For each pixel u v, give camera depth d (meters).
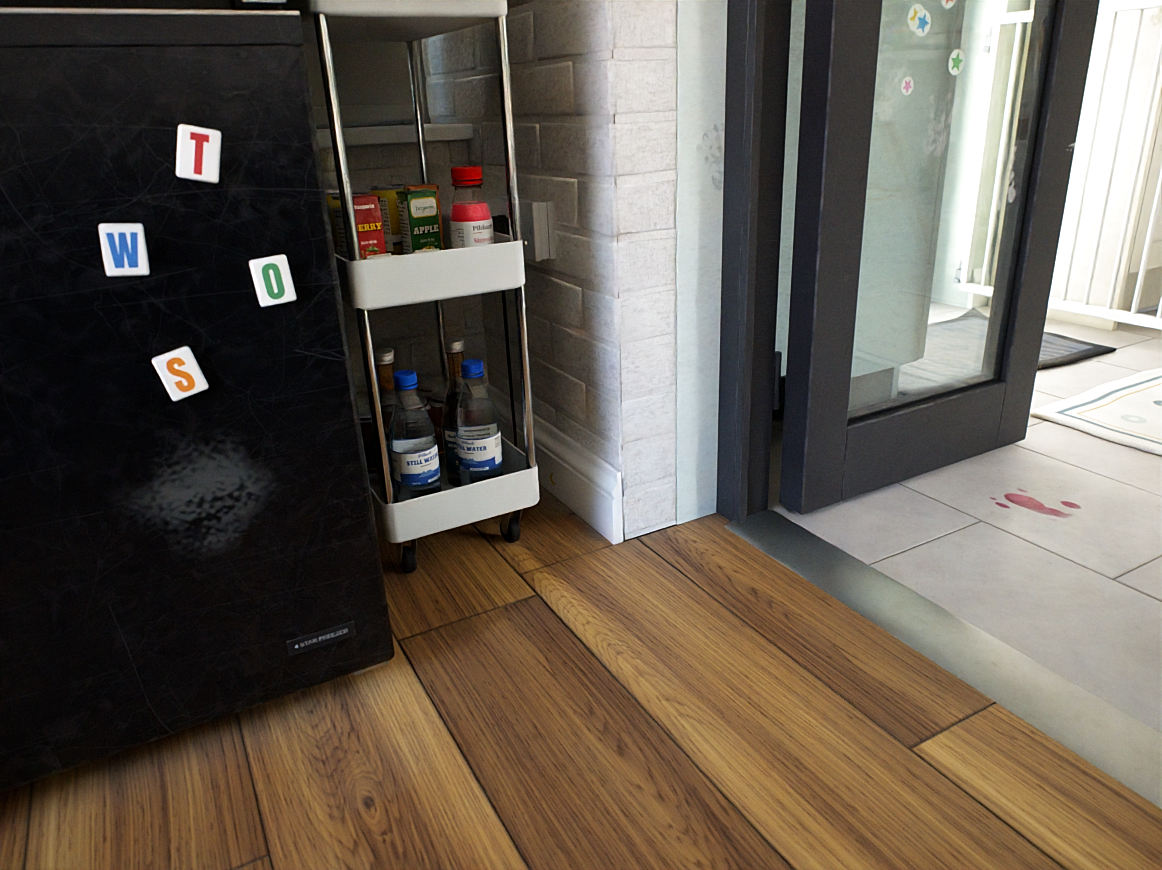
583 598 1.121
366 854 0.750
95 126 0.643
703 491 1.310
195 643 0.809
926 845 0.734
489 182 1.417
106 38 0.629
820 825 0.759
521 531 1.305
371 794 0.815
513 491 1.190
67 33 0.617
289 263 0.743
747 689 0.937
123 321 0.693
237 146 0.694
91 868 0.747
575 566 1.200
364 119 1.485
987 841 0.736
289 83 0.699
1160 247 2.196
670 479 1.273
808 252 1.155
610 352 1.170
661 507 1.278
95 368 0.694
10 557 0.706
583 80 1.078
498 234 1.151
